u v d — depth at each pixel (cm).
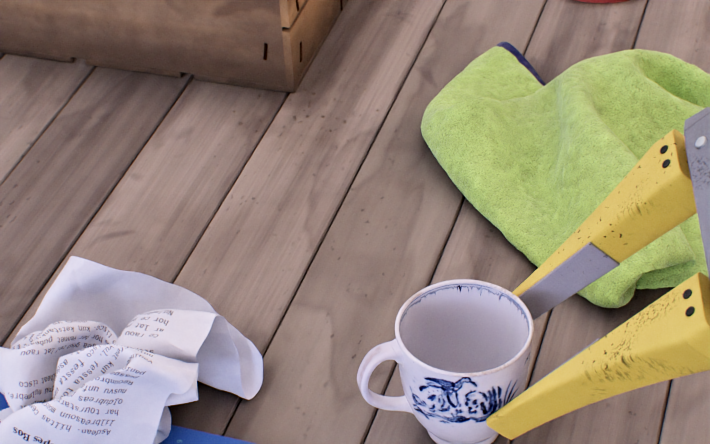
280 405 70.1
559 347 72.5
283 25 87.6
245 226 80.8
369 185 83.2
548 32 95.1
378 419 69.2
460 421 64.4
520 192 80.5
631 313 74.2
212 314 67.8
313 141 86.7
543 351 72.3
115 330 73.2
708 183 58.9
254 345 73.4
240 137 87.4
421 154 85.4
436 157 83.3
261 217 81.3
